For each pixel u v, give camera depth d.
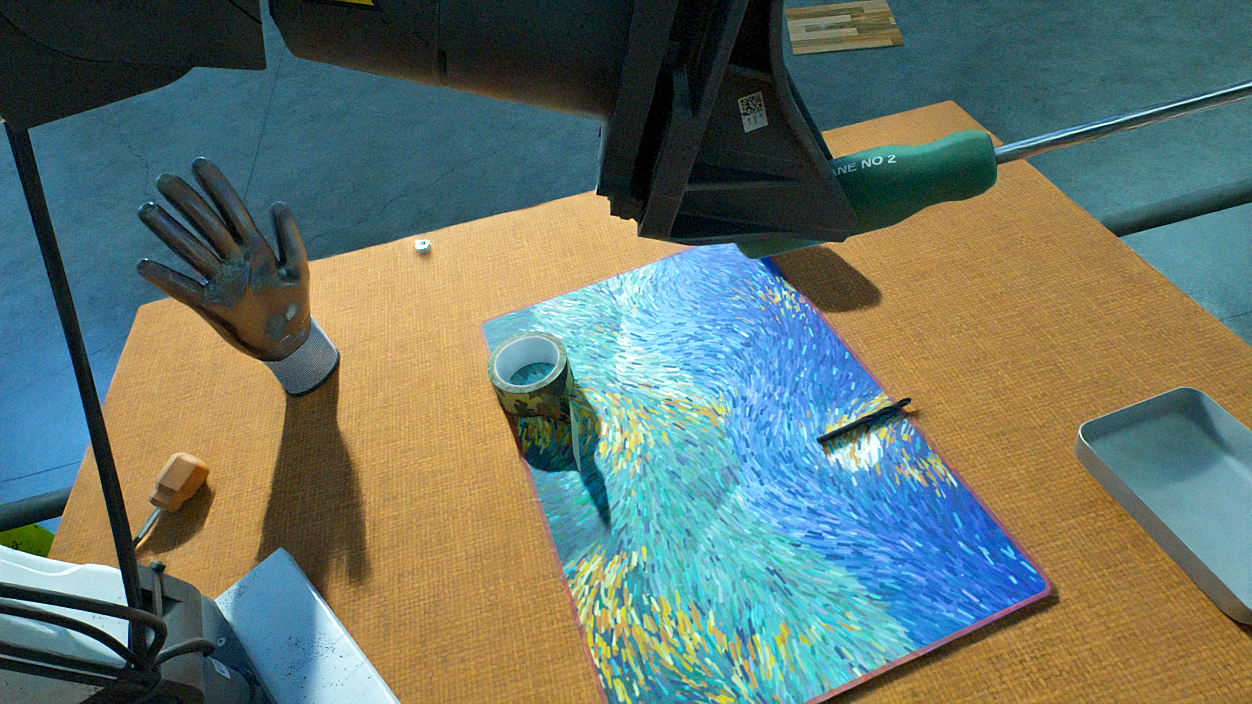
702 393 0.614
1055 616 0.455
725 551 0.512
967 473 0.531
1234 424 0.500
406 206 2.475
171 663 0.361
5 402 2.065
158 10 0.164
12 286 2.476
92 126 3.299
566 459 0.586
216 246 0.565
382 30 0.198
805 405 0.590
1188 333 0.590
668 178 0.216
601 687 0.461
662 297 0.702
